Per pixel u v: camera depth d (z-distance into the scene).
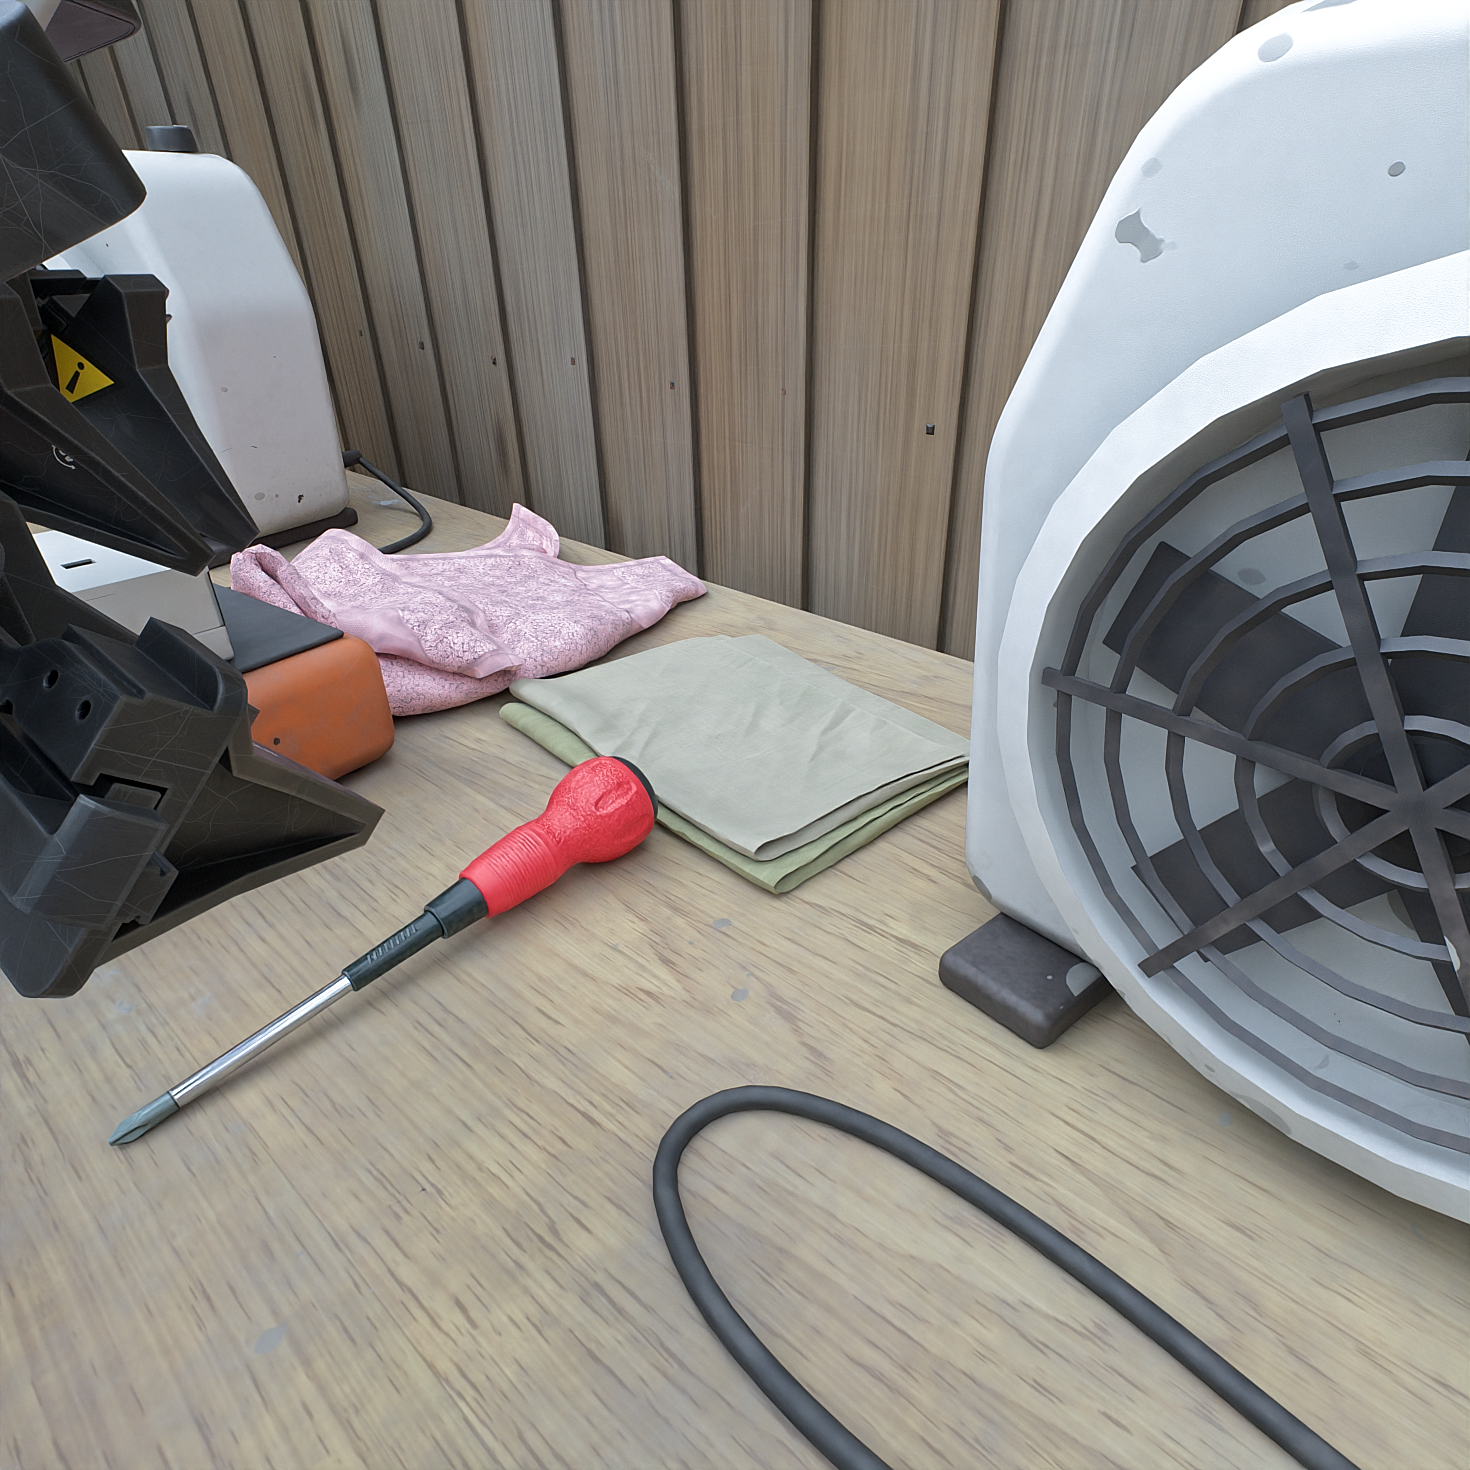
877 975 0.308
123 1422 0.204
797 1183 0.244
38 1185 0.252
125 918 0.139
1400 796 0.182
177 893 0.189
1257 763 0.220
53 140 0.147
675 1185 0.239
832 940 0.323
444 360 0.836
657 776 0.397
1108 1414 0.199
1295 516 0.181
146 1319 0.221
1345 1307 0.217
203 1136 0.263
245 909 0.346
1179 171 0.196
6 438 0.271
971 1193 0.235
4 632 0.167
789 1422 0.198
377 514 0.785
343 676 0.395
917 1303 0.218
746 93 0.535
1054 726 0.246
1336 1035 0.229
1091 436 0.228
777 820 0.366
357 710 0.404
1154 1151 0.250
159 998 0.309
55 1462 0.198
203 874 0.197
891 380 0.540
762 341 0.589
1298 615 0.203
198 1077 0.271
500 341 0.764
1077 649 0.225
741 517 0.659
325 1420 0.202
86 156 0.150
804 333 0.564
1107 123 0.423
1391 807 0.184
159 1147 0.260
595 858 0.350
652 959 0.317
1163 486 0.207
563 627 0.500
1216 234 0.195
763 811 0.375
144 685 0.148
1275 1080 0.227
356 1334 0.216
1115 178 0.209
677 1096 0.268
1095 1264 0.219
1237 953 0.241
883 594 0.600
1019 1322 0.214
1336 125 0.175
